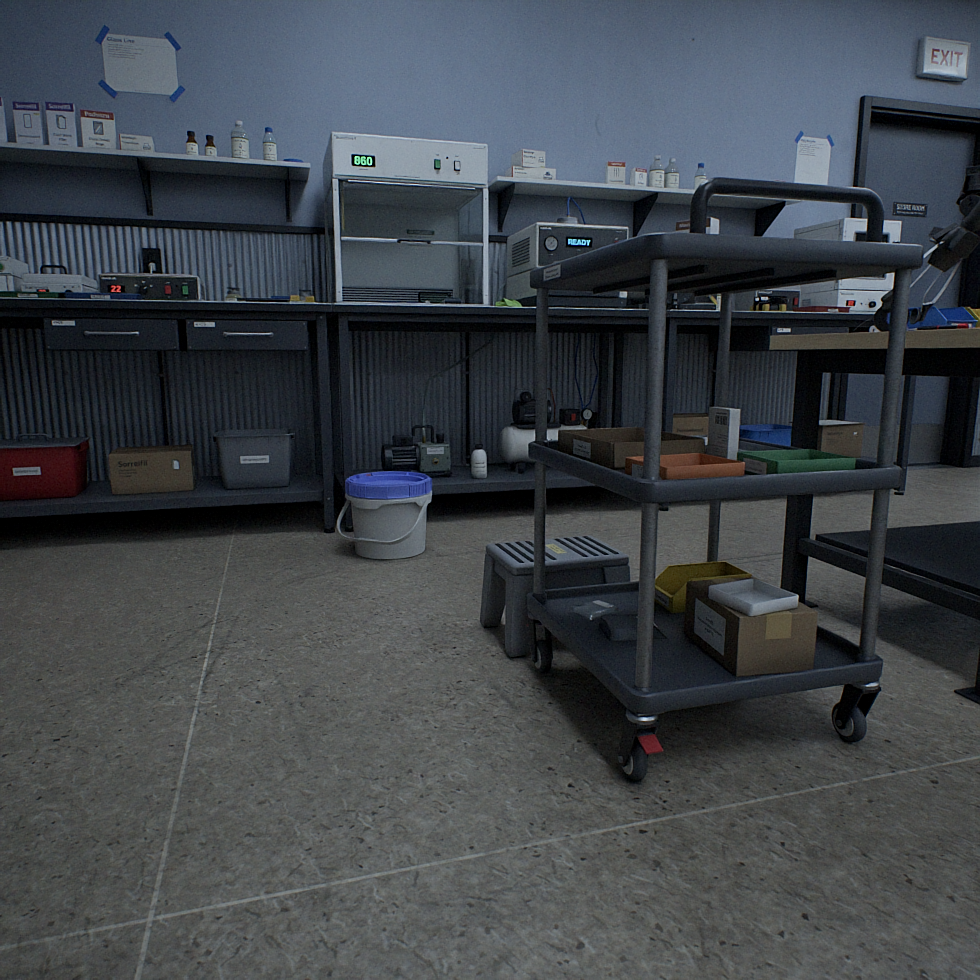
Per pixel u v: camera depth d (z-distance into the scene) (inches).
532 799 46.95
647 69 144.97
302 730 55.57
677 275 47.90
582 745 53.42
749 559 101.77
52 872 40.35
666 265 42.15
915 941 35.58
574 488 154.75
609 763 51.07
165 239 125.60
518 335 146.12
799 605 52.13
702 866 40.80
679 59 146.45
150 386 129.03
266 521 125.06
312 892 38.84
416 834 43.53
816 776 49.49
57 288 106.45
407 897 38.48
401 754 52.23
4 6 114.58
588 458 56.81
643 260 42.62
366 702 60.04
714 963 34.31
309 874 40.19
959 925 36.58
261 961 34.43
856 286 145.31
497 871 40.41
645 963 34.31
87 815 45.34
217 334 106.61
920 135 170.04
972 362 60.10
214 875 40.12
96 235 122.77
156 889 39.07
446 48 133.84
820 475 46.88
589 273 49.63
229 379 132.29
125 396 128.05
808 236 151.52
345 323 111.97
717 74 149.22
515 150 140.46
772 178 156.65
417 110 134.26
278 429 126.22
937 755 52.07
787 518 82.43
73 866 40.83
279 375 134.58
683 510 133.68
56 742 53.87
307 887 39.21
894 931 36.20
